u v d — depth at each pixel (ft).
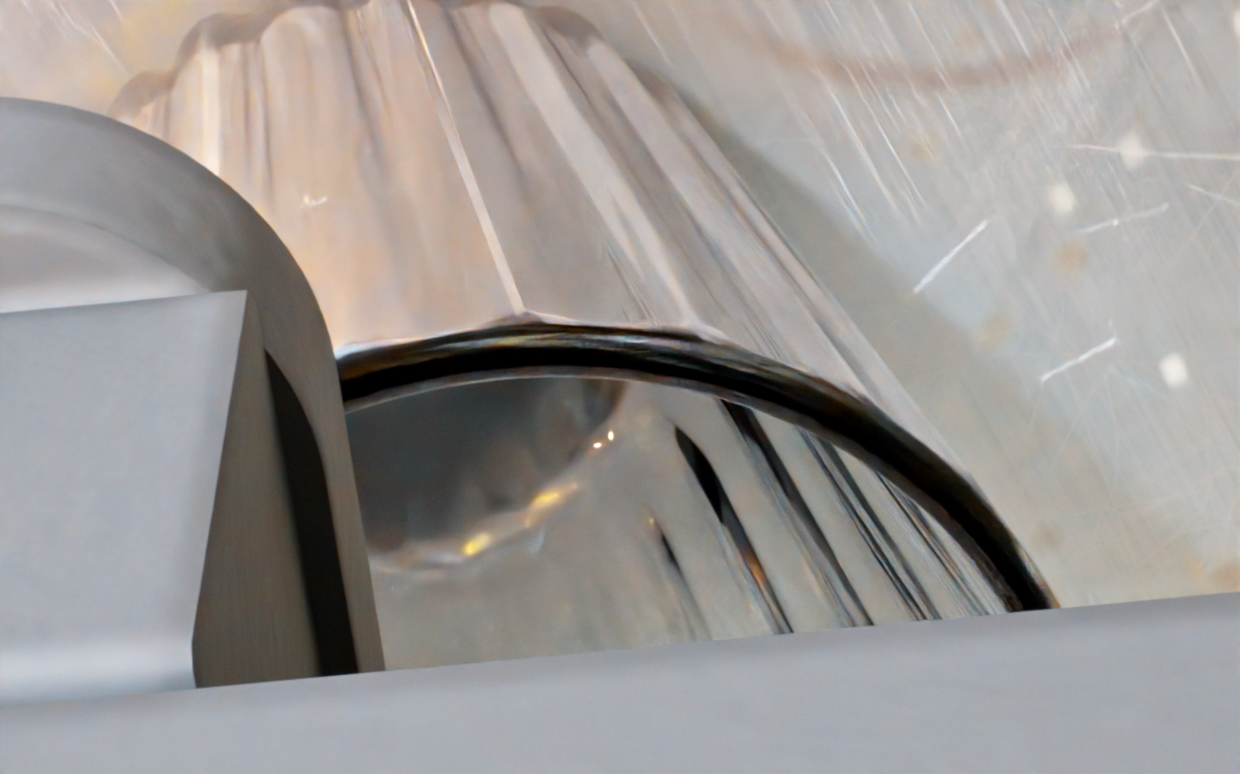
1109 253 0.745
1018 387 0.756
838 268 0.730
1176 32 0.722
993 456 0.764
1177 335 0.760
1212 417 0.773
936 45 0.709
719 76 0.701
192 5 0.666
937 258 0.735
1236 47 0.727
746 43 0.698
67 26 0.662
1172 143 0.735
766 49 0.700
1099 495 0.776
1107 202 0.738
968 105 0.718
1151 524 0.784
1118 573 0.788
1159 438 0.772
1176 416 0.770
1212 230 0.748
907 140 0.719
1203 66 0.727
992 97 0.719
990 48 0.713
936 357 0.747
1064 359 0.756
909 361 0.746
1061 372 0.757
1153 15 0.718
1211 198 0.744
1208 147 0.737
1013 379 0.755
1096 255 0.744
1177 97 0.729
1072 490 0.774
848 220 0.725
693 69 0.699
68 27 0.662
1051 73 0.719
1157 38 0.721
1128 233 0.743
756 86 0.704
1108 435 0.768
